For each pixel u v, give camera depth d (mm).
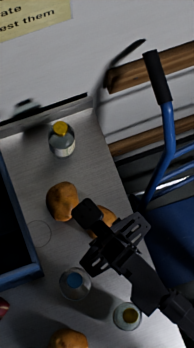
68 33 1311
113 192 1678
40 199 1671
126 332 1610
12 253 1631
